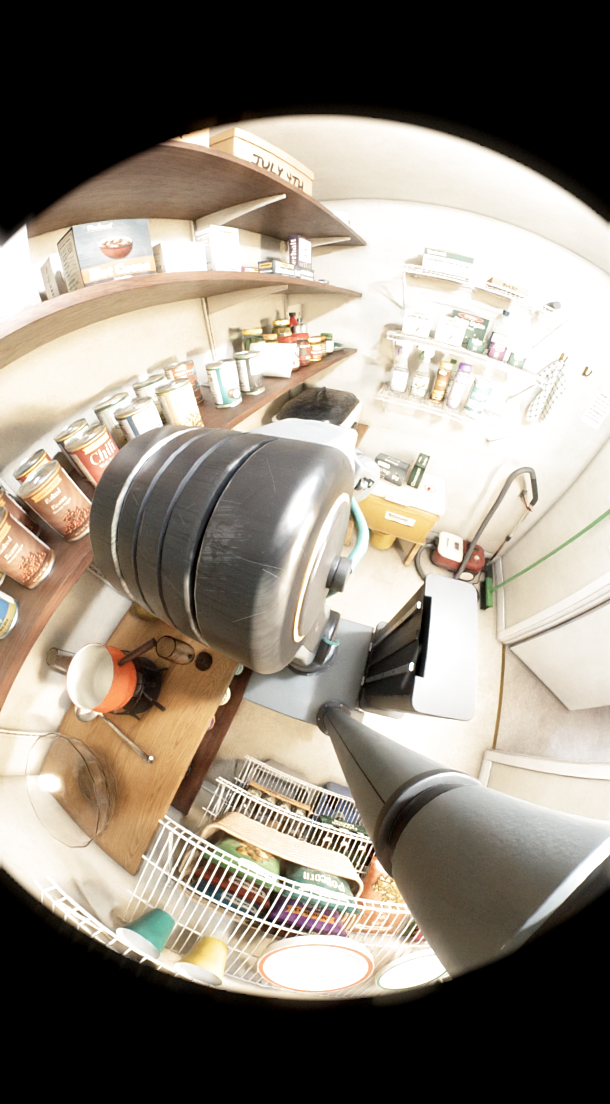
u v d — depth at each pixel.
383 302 0.830
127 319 0.351
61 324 0.155
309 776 1.066
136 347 0.420
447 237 0.457
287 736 1.196
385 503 1.427
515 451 1.149
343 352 0.986
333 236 0.520
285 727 1.225
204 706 0.556
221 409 0.522
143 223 0.110
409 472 1.484
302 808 0.707
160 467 0.064
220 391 0.488
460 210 0.317
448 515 1.773
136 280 0.154
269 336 0.715
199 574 0.057
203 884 0.236
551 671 1.186
